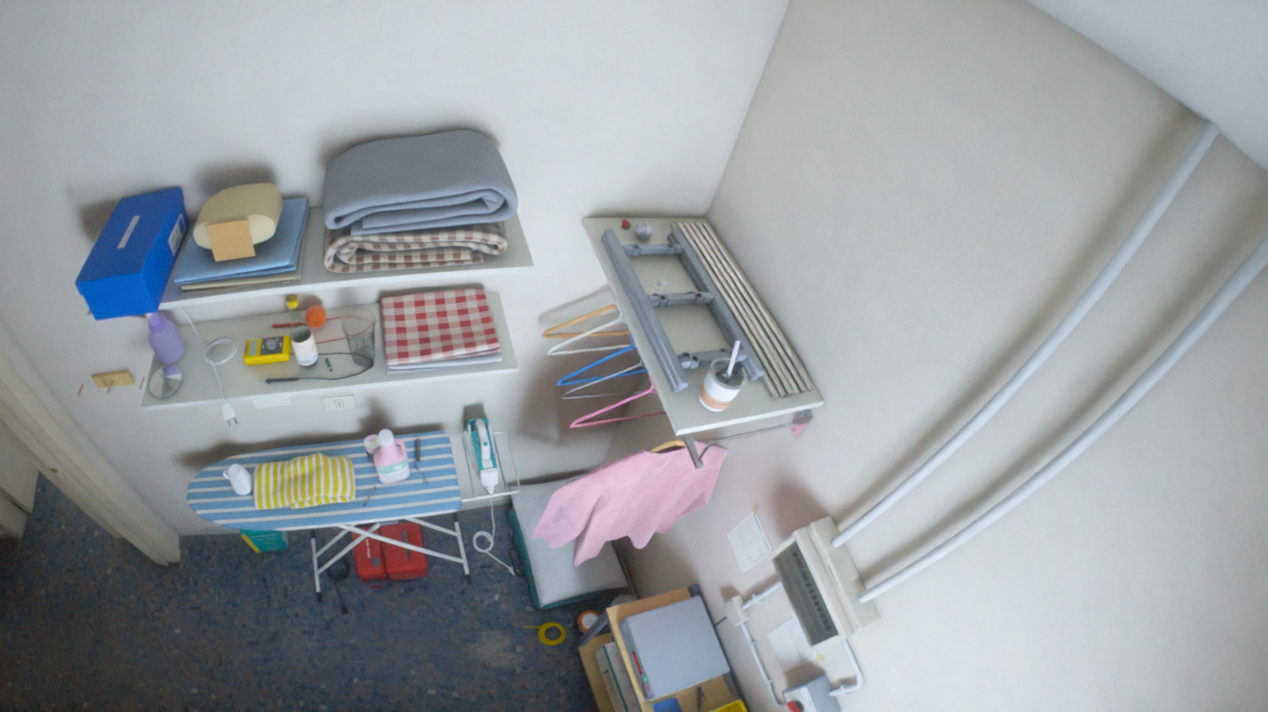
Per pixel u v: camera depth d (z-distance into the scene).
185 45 0.732
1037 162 0.655
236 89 0.869
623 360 2.123
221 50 0.786
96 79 0.661
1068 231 0.624
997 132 0.717
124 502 1.565
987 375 0.815
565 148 1.323
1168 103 0.404
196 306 1.235
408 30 0.945
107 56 0.643
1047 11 0.529
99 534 1.859
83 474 1.291
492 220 1.106
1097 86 0.508
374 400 1.826
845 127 1.068
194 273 0.895
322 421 1.815
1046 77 0.592
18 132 0.615
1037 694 0.636
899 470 1.033
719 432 1.716
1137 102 0.452
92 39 0.596
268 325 1.343
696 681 1.520
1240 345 0.361
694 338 1.284
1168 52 0.267
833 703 1.177
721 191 1.566
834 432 1.224
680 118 1.351
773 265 1.386
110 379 1.233
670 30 1.136
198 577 1.982
